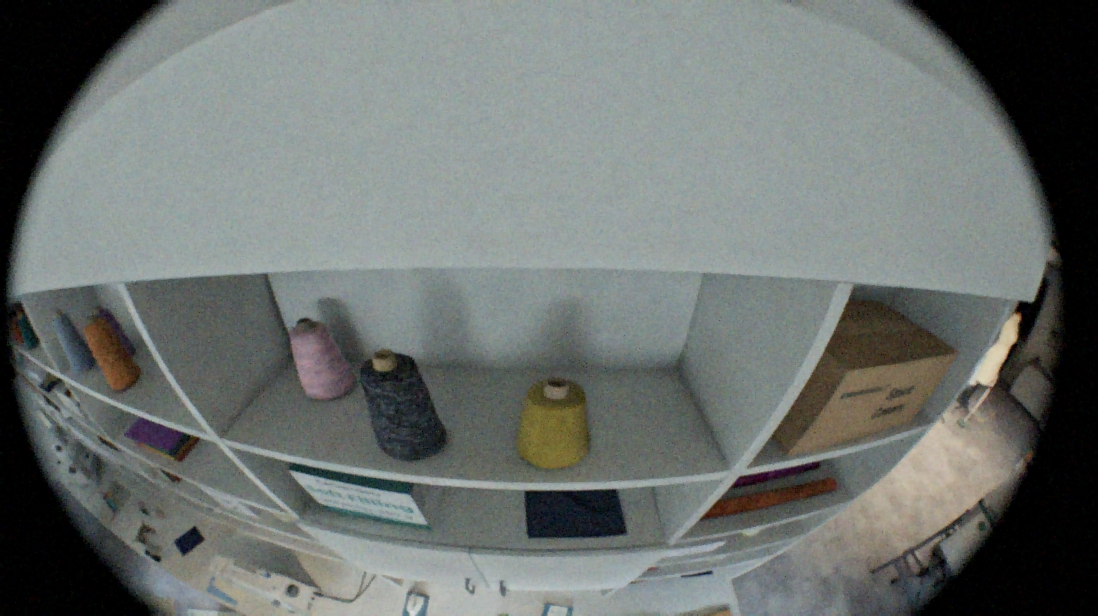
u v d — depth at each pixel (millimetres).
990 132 130
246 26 137
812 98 172
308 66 168
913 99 148
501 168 217
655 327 617
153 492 1067
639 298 586
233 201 221
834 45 141
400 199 228
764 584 1319
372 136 202
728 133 196
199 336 409
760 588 1298
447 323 619
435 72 179
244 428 456
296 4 134
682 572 798
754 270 251
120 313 632
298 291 588
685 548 665
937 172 181
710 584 978
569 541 594
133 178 195
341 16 147
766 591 1264
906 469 1855
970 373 336
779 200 219
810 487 611
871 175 197
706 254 246
